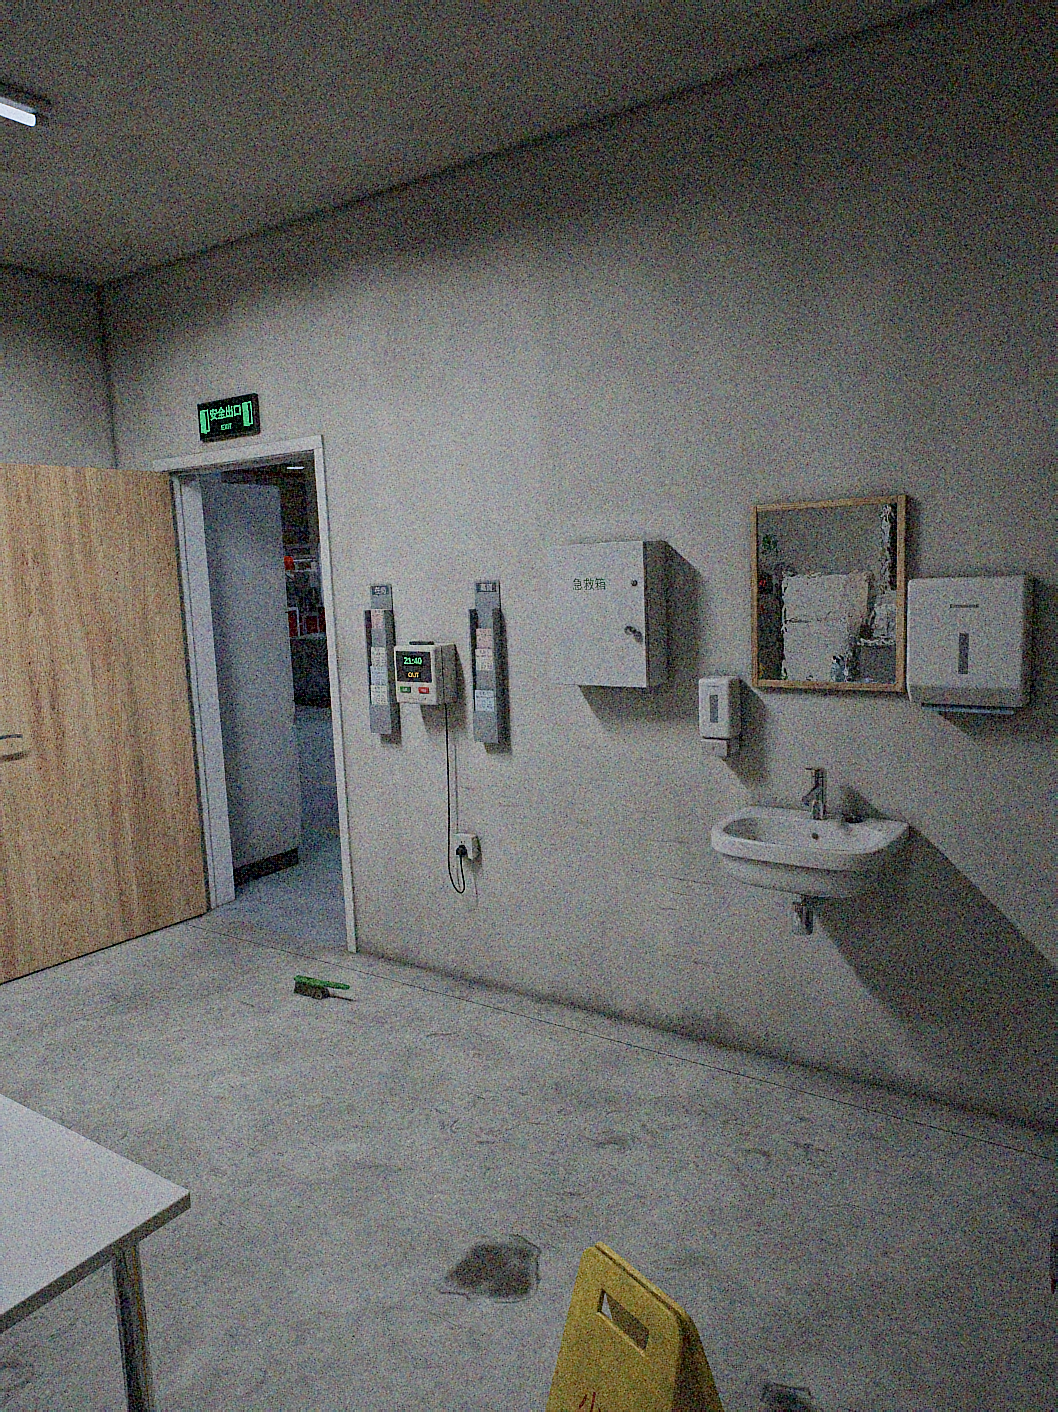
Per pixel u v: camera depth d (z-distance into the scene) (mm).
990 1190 2481
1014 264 2497
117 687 4341
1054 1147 2647
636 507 3186
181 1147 2813
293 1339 2089
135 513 4365
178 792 4607
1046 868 2645
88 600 4216
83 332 4536
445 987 3817
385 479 3769
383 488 3781
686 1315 1318
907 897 2865
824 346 2787
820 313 2781
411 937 4021
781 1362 1978
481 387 3463
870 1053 2991
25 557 3999
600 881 3462
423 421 3628
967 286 2564
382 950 4127
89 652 4232
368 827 4075
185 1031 3535
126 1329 1404
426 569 3715
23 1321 2172
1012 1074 2766
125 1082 3192
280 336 3979
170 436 4451
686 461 3068
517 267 3315
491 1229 2411
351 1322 2130
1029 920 2687
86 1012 3725
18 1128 1598
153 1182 1439
